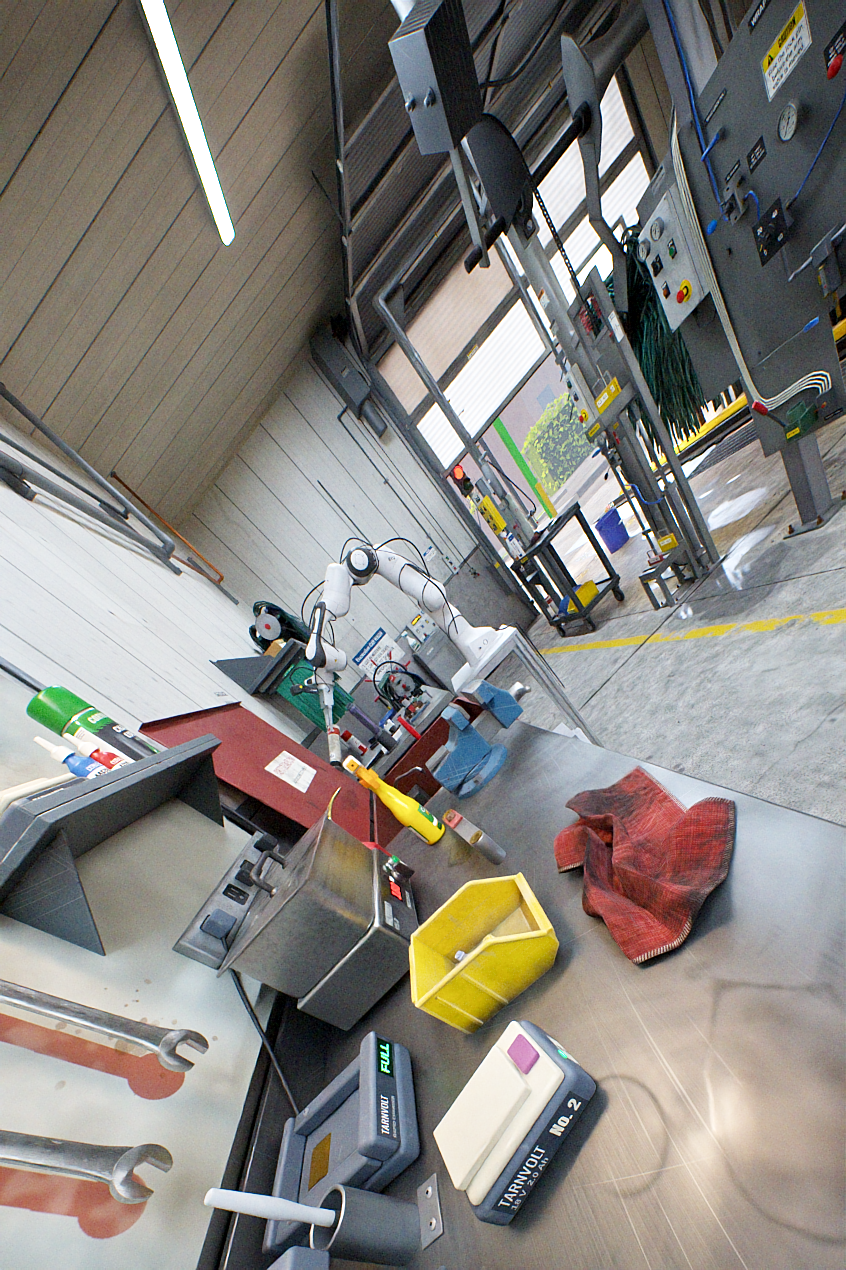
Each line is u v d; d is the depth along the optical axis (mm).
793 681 1651
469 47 1696
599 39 1977
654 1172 240
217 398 3764
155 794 633
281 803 1014
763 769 1491
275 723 1857
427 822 776
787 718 1557
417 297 4377
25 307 2218
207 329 3191
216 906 618
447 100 1749
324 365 4245
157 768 557
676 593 2985
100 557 1767
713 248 1734
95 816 459
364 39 2647
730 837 336
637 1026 300
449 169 3679
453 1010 388
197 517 4622
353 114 2933
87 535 1880
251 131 2496
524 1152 269
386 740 1860
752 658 1921
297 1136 444
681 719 2020
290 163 2817
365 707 5887
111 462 3331
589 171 2262
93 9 1722
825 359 1734
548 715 3291
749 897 300
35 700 575
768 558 2373
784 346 1799
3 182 1852
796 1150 205
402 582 1772
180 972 510
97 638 1137
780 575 2179
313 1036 604
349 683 5707
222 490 4586
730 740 1697
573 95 2089
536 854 530
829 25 1203
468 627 1917
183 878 637
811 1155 200
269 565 4959
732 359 1972
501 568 5374
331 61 2331
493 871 581
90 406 2876
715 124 1489
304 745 1940
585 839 429
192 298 2924
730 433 4627
